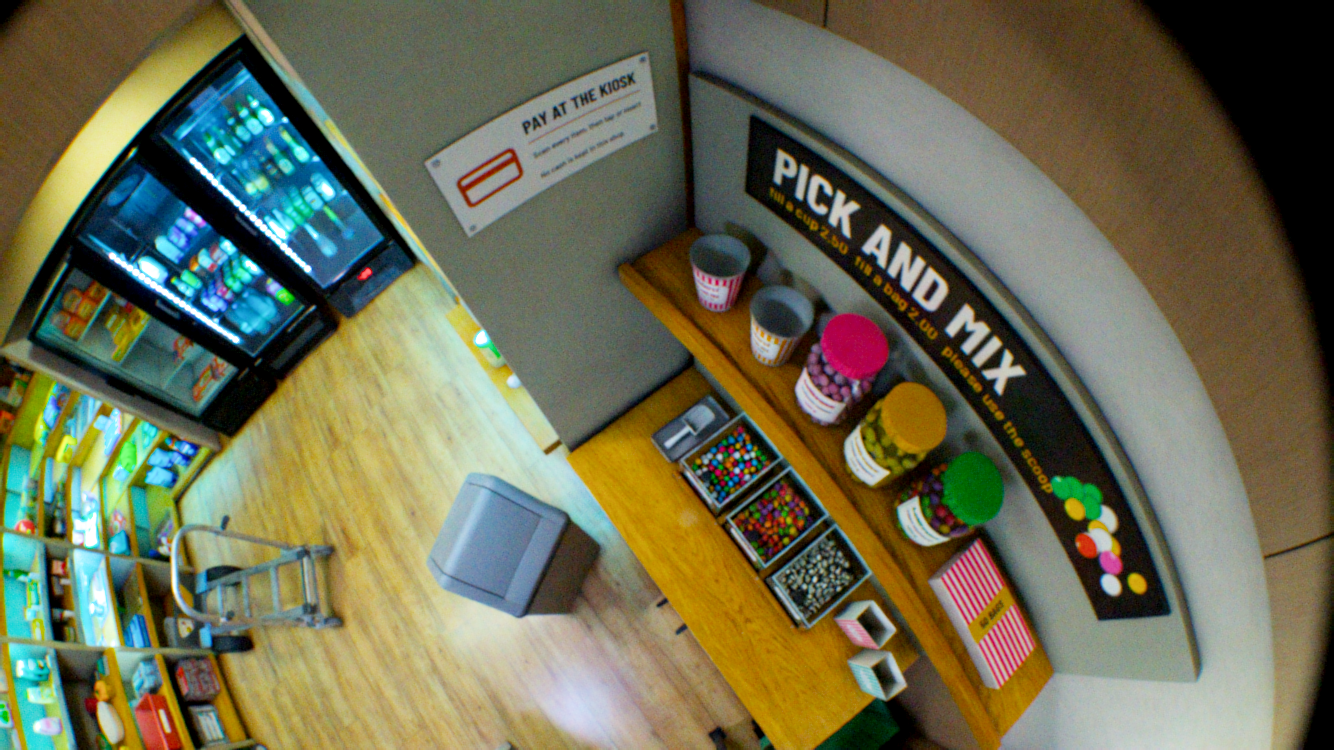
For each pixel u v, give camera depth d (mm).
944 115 222
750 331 648
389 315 2612
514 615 1410
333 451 2477
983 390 380
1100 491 270
